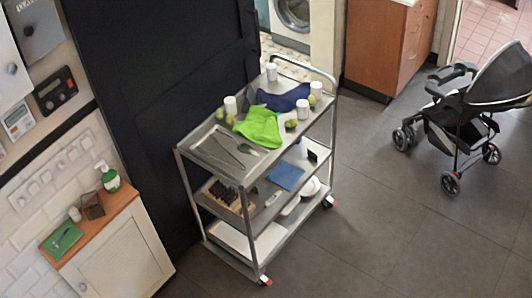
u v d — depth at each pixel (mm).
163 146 1946
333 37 2968
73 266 1601
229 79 2138
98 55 1433
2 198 1360
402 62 2908
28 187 1435
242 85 2249
